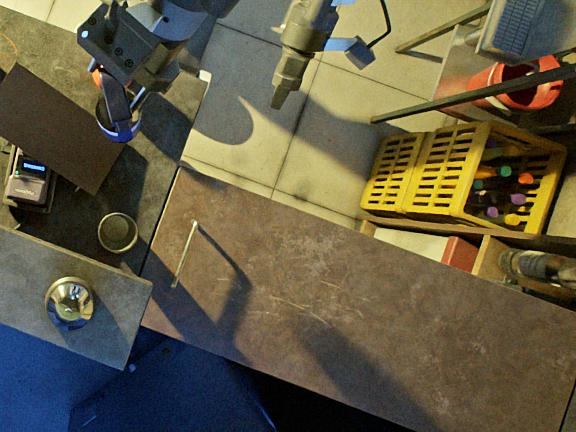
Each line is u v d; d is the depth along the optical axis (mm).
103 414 1544
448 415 862
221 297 873
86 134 846
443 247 1358
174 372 1479
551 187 1295
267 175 1800
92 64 557
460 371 865
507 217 1331
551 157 1328
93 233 879
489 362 865
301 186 1798
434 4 1822
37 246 679
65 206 881
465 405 863
